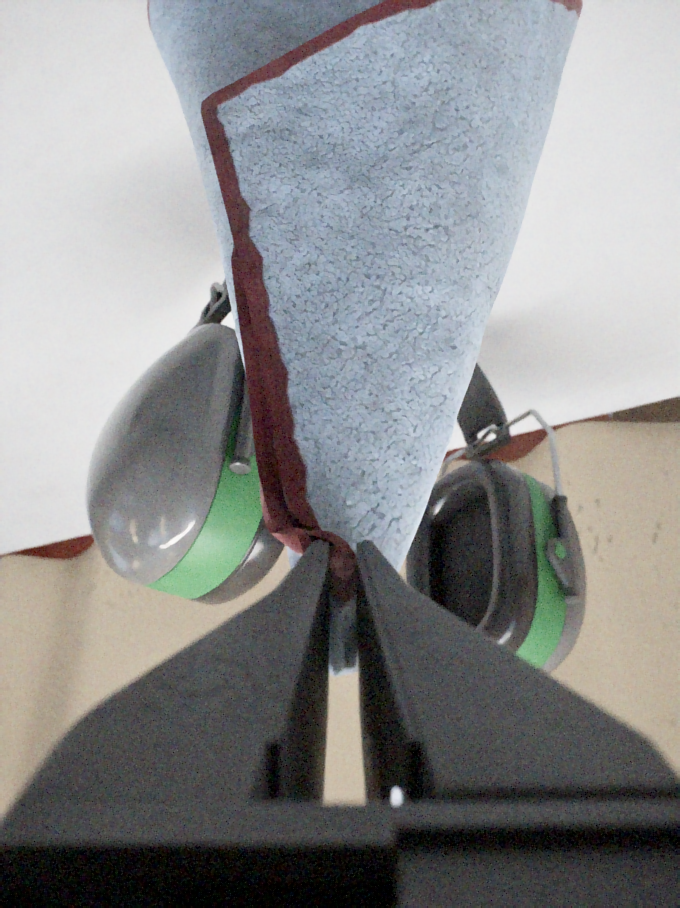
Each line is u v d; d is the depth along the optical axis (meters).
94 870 0.054
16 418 0.572
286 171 0.171
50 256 0.432
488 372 0.509
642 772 0.062
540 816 0.057
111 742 0.068
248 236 0.169
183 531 0.265
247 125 0.178
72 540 2.919
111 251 0.427
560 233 0.407
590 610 0.488
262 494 0.149
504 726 0.070
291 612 0.100
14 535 0.745
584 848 0.055
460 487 0.401
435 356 0.157
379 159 0.166
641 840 0.056
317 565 0.120
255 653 0.087
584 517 0.518
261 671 0.082
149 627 0.670
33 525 0.725
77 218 0.408
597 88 0.337
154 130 0.361
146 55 0.330
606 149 0.363
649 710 0.448
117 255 0.430
